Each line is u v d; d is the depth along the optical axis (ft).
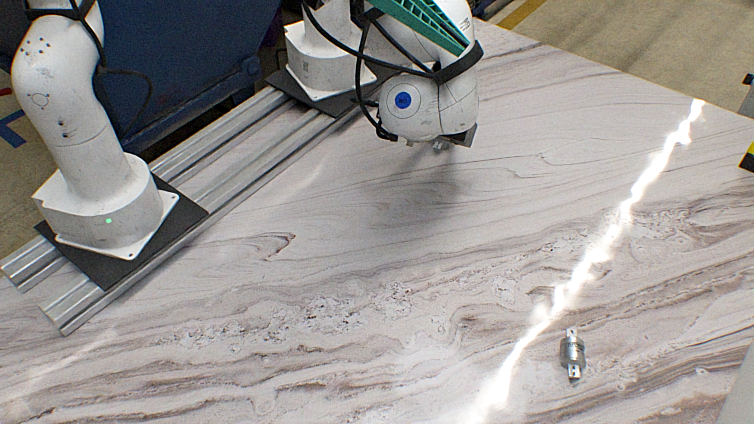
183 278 2.721
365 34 2.163
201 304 2.622
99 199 2.489
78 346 2.493
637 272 2.684
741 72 8.180
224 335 2.512
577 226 2.878
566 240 2.820
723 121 3.388
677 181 3.070
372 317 2.555
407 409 2.272
